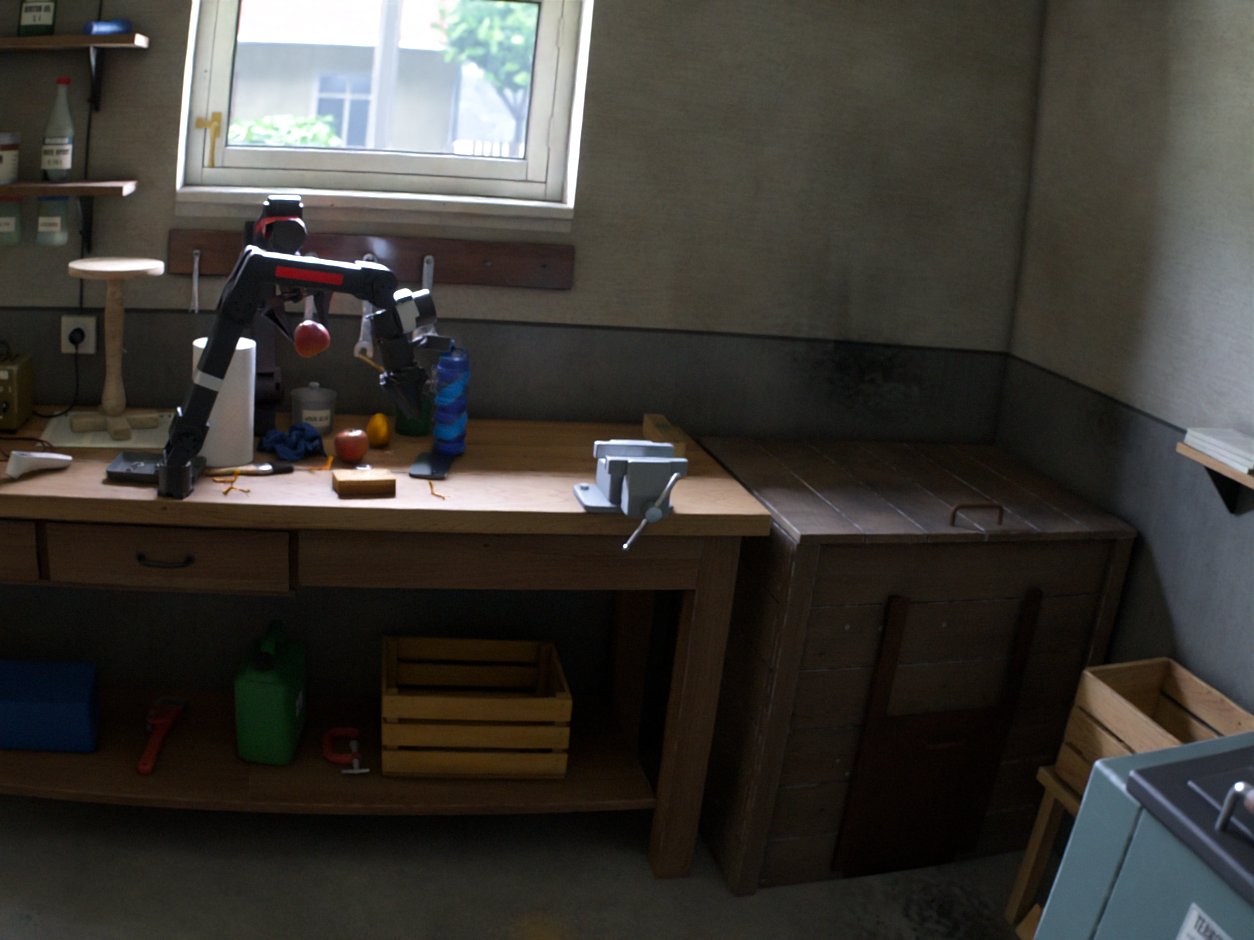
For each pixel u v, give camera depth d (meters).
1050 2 2.749
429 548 2.153
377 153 2.654
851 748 2.409
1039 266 2.865
